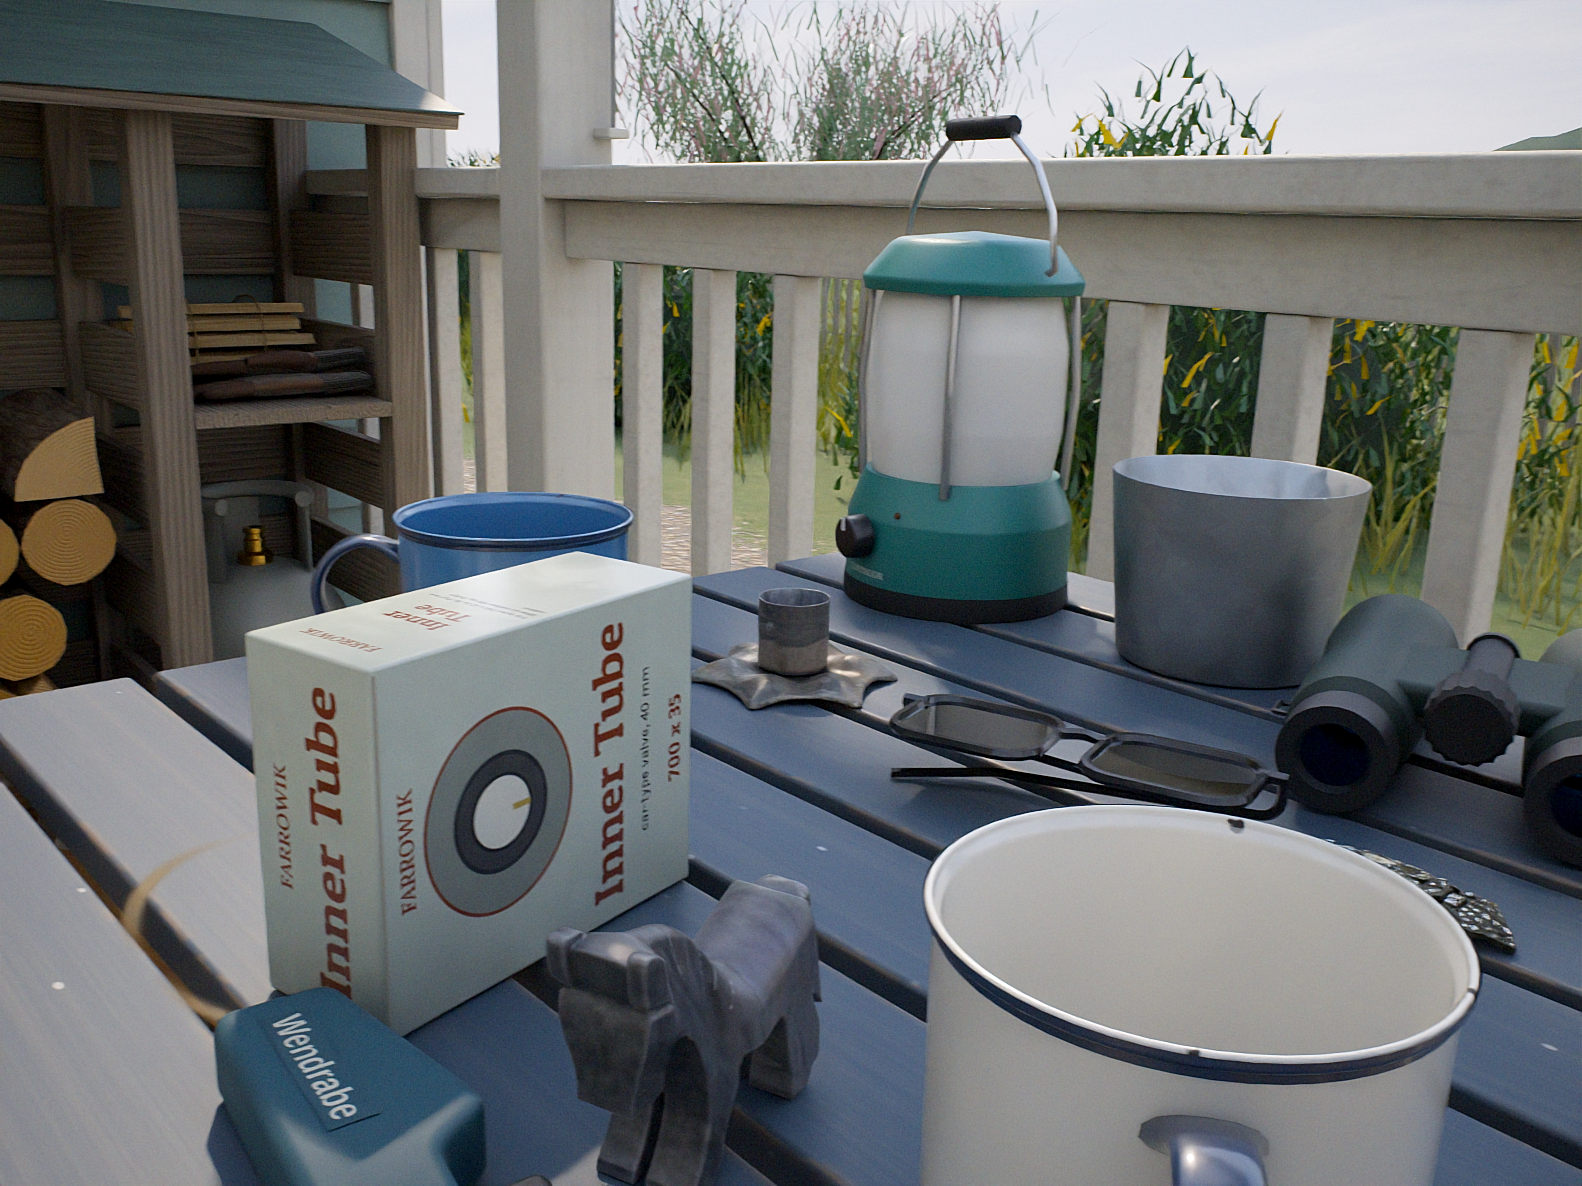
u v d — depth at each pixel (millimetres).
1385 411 4465
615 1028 259
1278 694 601
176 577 1587
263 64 1622
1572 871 441
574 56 1440
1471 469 784
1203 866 275
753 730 540
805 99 9192
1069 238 972
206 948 370
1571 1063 337
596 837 378
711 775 495
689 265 1316
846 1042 337
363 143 2005
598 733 371
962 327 669
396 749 314
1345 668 497
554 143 1447
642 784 390
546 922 367
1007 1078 214
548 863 363
